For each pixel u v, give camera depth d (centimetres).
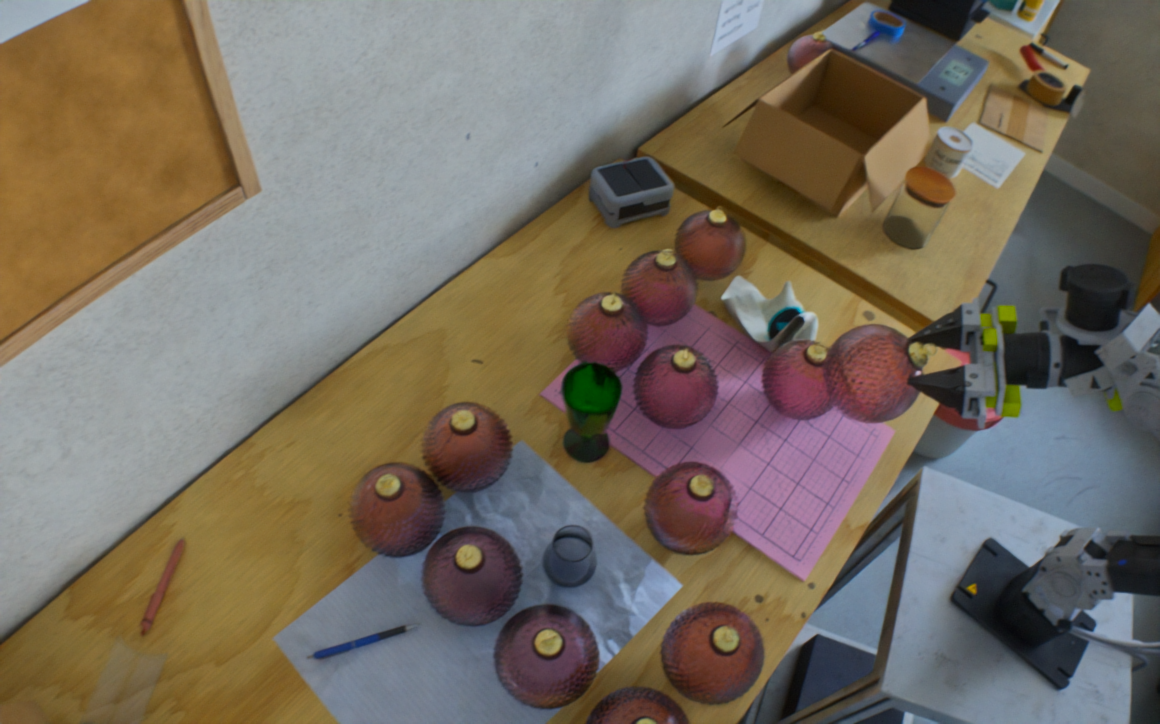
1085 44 259.1
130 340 73.8
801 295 120.8
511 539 92.3
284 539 90.2
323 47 72.8
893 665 86.2
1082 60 263.9
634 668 83.3
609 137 134.4
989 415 186.2
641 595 88.7
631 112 135.3
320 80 75.2
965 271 127.5
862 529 95.5
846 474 100.2
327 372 107.0
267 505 92.8
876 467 101.5
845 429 104.7
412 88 87.1
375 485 83.4
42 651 77.8
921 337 79.8
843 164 123.6
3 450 66.4
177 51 58.3
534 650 73.0
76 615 81.2
